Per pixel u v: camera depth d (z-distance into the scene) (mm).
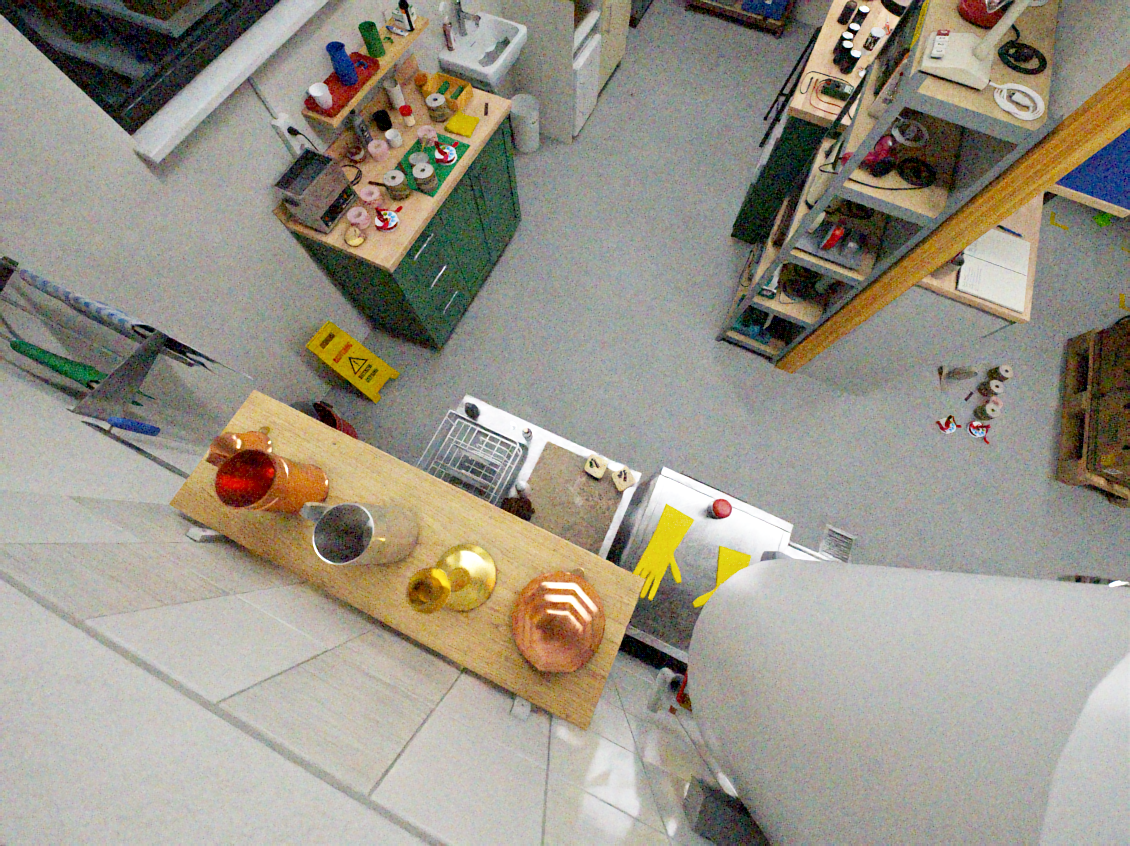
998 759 180
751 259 2663
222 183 1458
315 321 2130
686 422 2423
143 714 262
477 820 300
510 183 2385
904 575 351
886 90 1453
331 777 279
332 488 587
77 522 437
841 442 2402
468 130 1899
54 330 1205
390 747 332
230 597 440
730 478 2326
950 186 1474
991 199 1254
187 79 1273
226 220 1523
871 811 224
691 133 3132
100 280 1256
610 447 2370
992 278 1612
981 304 1594
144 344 951
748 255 2794
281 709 315
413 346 2544
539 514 1365
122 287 1316
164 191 1311
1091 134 1027
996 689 200
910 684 239
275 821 236
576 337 2581
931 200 1417
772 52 3439
